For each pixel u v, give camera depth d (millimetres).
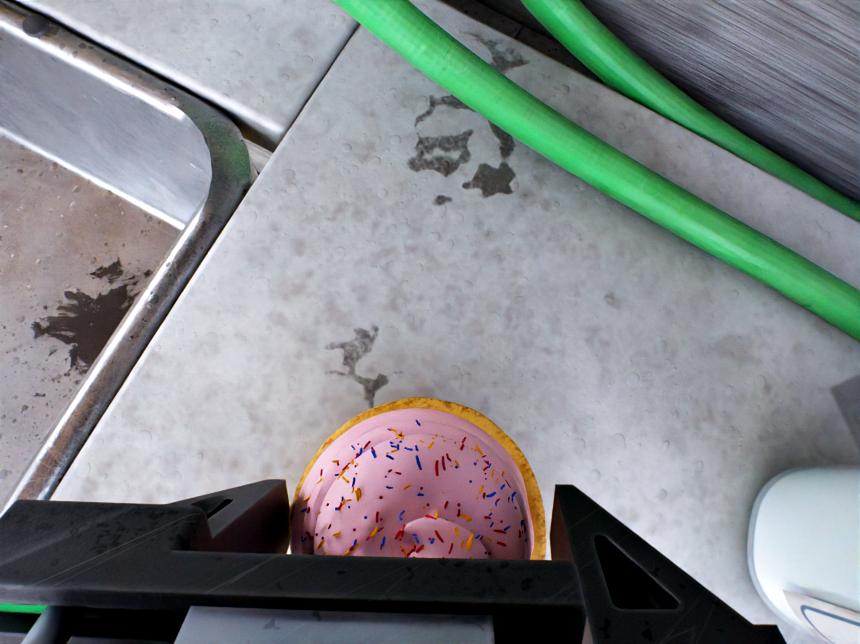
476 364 182
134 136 230
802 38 183
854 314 186
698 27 197
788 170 216
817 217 207
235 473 168
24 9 196
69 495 162
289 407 173
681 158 206
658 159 205
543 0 191
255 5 202
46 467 164
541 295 189
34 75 220
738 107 219
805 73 193
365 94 198
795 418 189
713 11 190
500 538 124
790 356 194
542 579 77
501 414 180
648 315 192
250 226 184
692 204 187
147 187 297
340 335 180
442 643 72
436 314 184
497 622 76
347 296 182
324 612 76
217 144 190
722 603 102
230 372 174
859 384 195
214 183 187
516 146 200
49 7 194
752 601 175
